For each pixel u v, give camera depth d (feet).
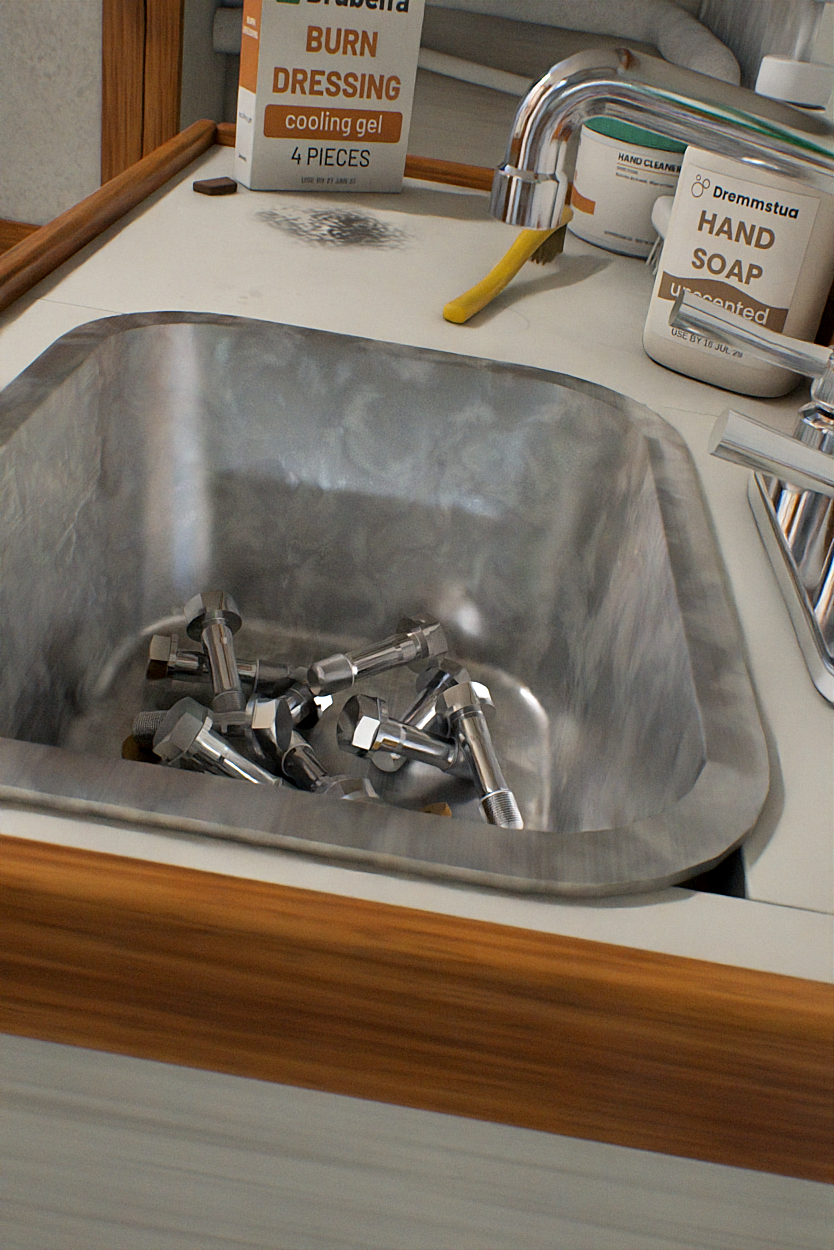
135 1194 0.955
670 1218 0.906
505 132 4.933
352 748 1.719
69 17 4.189
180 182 2.676
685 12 4.127
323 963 0.813
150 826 0.938
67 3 4.169
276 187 2.727
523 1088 0.851
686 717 1.192
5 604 1.483
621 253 2.676
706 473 1.692
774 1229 0.900
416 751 1.754
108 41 4.195
